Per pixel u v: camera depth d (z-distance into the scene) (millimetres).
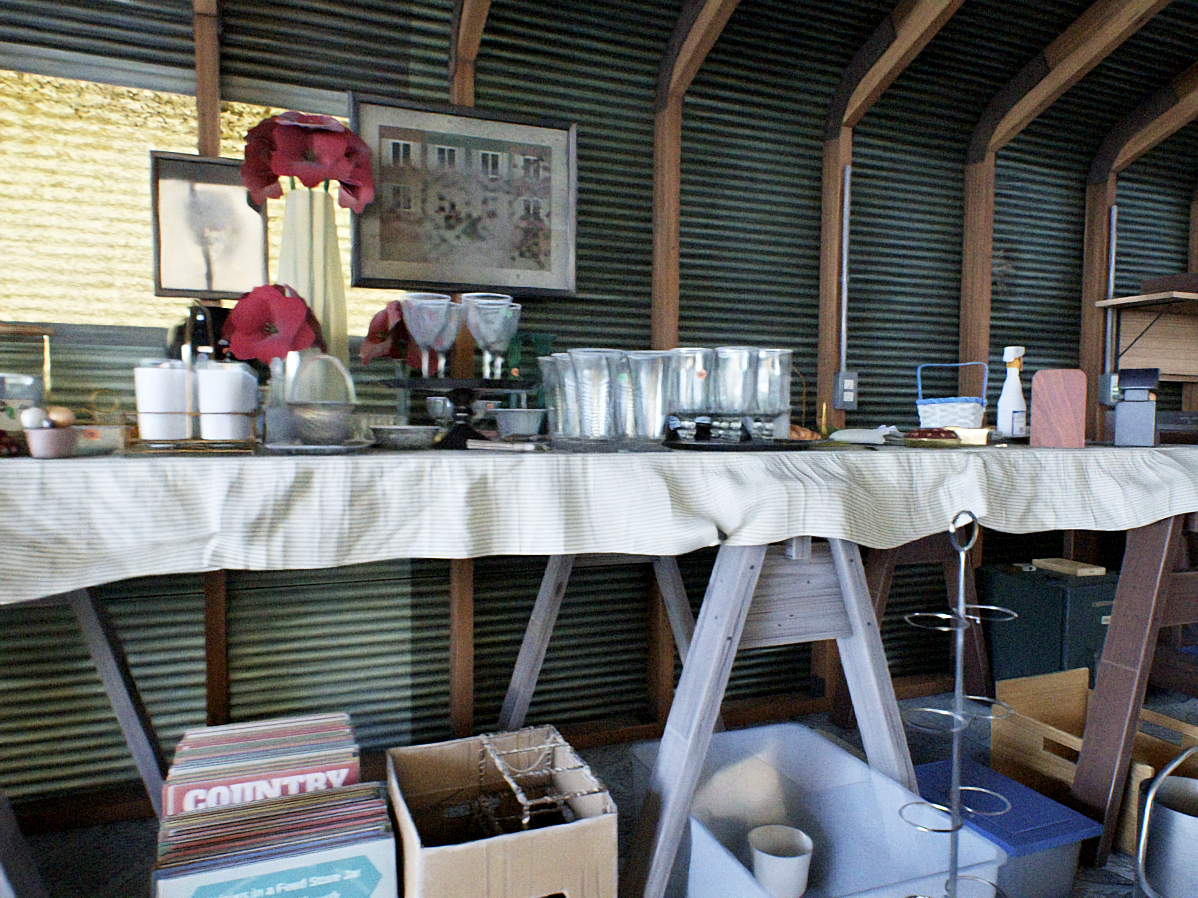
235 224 1931
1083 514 1773
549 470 1332
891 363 2812
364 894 1224
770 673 2695
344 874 1219
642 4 2225
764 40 2404
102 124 1910
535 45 2245
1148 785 1656
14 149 1852
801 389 2679
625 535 1370
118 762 1991
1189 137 3161
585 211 2373
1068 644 2501
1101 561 3265
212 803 1450
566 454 1352
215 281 1925
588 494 1367
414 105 2058
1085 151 3064
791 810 2000
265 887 1177
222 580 1972
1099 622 2549
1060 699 2236
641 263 2448
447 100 2209
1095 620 2541
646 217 2445
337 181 1932
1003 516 1697
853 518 1454
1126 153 2969
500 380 1393
